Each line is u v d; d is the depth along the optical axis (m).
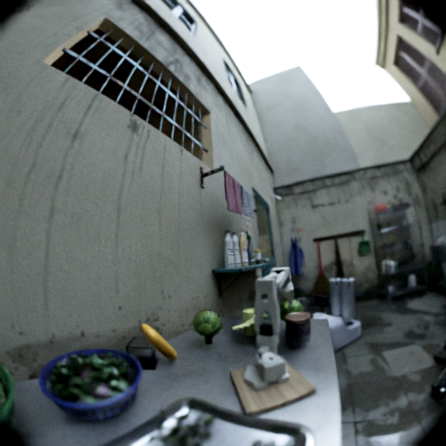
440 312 0.683
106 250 0.459
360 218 2.505
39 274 0.263
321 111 3.361
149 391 0.250
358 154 2.804
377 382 0.509
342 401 0.513
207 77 1.508
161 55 0.812
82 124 0.401
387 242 2.135
